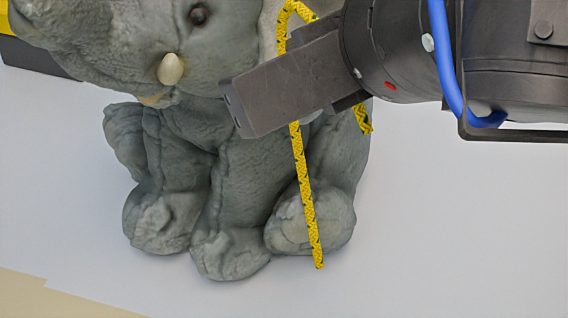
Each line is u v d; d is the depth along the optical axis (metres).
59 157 1.013
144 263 0.937
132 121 0.938
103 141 1.018
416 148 0.977
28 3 0.716
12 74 1.078
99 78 0.785
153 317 0.906
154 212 0.916
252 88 0.592
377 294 0.897
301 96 0.598
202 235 0.911
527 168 0.952
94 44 0.763
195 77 0.805
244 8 0.808
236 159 0.873
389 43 0.553
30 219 0.976
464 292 0.890
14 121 1.043
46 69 1.068
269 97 0.594
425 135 0.984
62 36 0.738
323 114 0.895
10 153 1.021
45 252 0.954
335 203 0.884
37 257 0.952
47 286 0.934
